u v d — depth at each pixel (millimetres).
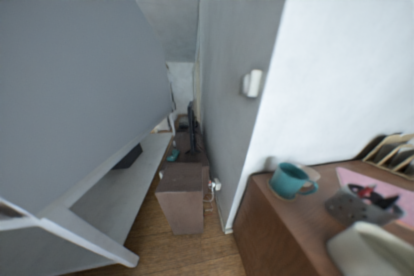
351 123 355
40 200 217
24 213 196
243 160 375
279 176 287
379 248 156
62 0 274
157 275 529
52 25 252
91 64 358
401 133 454
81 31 325
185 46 2824
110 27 454
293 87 250
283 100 264
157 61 1141
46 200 226
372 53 237
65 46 279
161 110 1214
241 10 316
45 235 522
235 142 442
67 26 285
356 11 189
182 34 2251
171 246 641
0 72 176
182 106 5075
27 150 204
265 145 337
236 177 450
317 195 299
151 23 1881
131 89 609
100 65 396
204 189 860
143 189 820
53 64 252
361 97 302
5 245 477
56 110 255
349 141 411
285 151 371
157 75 1121
